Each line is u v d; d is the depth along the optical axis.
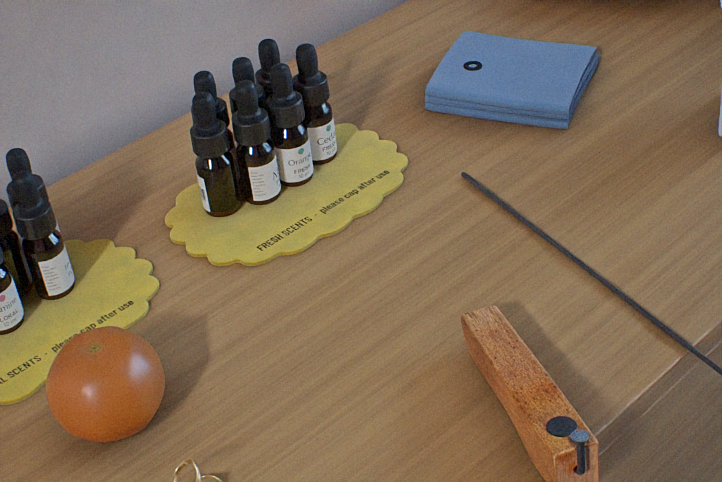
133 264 0.733
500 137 0.826
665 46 0.917
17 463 0.604
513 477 0.576
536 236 0.732
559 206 0.756
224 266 0.730
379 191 0.778
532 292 0.690
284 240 0.742
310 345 0.666
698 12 0.961
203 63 0.897
